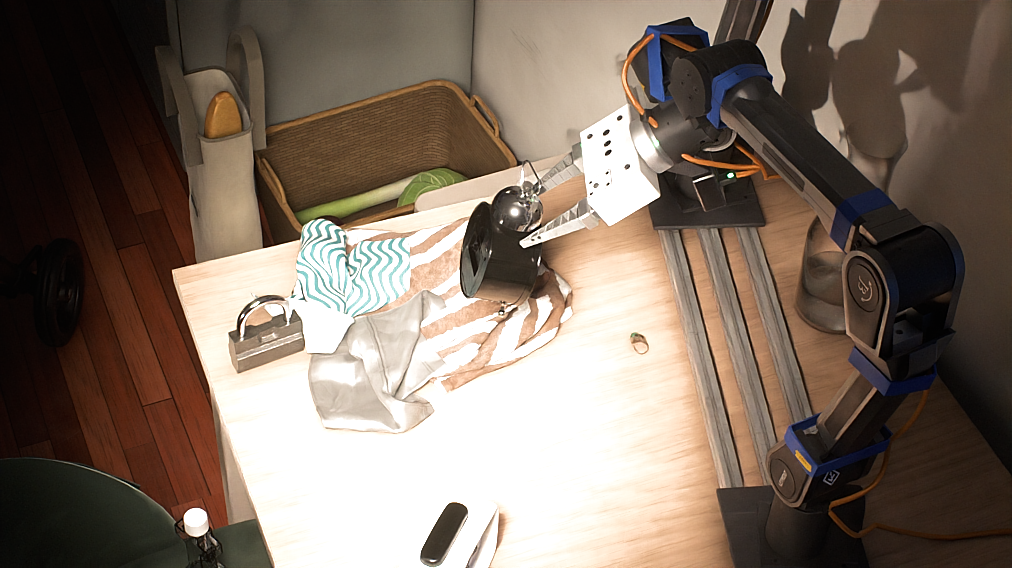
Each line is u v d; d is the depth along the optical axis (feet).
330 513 5.321
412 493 5.397
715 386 5.712
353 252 6.145
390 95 9.663
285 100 9.617
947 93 5.538
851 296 4.239
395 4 9.468
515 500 5.397
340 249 5.980
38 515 5.811
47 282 8.633
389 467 5.471
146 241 9.704
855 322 4.260
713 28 7.020
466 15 9.759
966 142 5.511
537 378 5.791
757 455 5.560
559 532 5.310
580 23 8.351
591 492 5.435
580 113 8.674
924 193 5.839
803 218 6.468
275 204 9.178
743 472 5.525
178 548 6.305
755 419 5.611
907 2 5.613
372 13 9.442
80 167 10.158
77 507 5.941
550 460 5.526
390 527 5.292
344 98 9.804
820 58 6.263
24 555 5.789
